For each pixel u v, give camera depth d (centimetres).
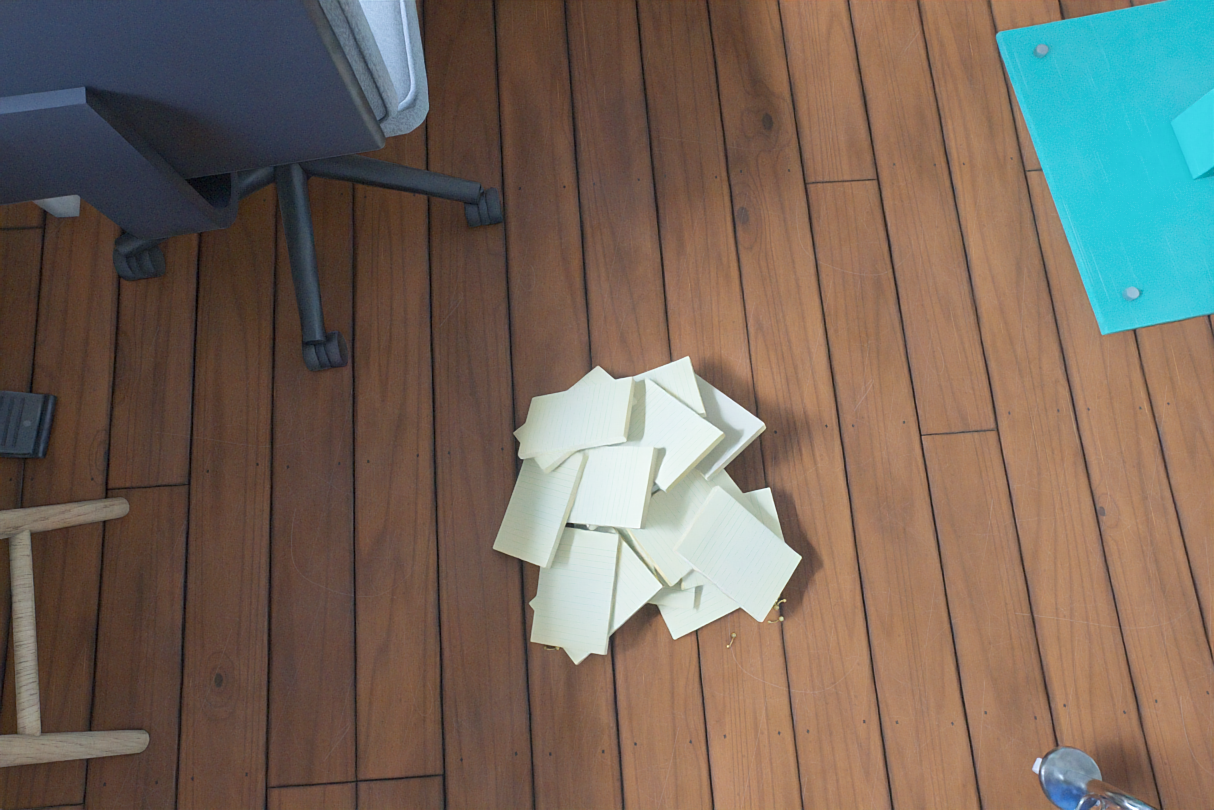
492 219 113.2
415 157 118.6
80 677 101.7
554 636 100.4
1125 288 114.1
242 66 51.6
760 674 102.9
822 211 117.5
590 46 123.2
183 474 107.6
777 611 104.7
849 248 116.3
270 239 115.5
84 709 100.8
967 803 99.7
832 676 103.0
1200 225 116.5
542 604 101.8
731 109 121.2
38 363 110.8
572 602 100.4
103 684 101.5
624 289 114.4
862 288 114.9
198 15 46.3
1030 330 113.8
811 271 115.5
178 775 99.9
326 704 101.3
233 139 60.0
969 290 115.1
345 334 112.3
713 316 113.7
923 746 101.1
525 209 117.0
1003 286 115.3
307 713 101.0
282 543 105.8
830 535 107.0
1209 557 106.9
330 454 108.5
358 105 58.5
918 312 114.2
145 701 101.1
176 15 46.1
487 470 108.3
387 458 108.5
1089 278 114.4
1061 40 123.2
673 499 99.9
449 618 103.9
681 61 122.9
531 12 124.5
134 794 98.7
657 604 103.3
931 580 105.8
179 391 110.2
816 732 101.4
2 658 102.1
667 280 114.8
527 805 99.0
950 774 100.4
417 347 112.1
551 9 124.7
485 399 110.5
